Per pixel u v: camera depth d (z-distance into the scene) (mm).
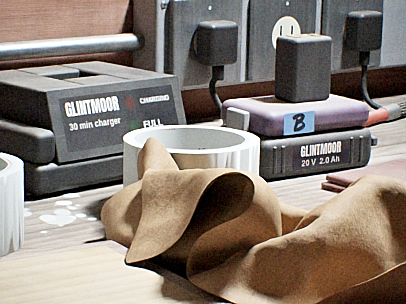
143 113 928
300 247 633
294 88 961
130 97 922
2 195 727
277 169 936
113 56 1120
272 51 1178
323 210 650
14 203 739
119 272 660
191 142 886
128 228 723
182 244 677
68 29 1083
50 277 649
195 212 653
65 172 877
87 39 1075
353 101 981
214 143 882
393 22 1293
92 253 693
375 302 642
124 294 625
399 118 1211
